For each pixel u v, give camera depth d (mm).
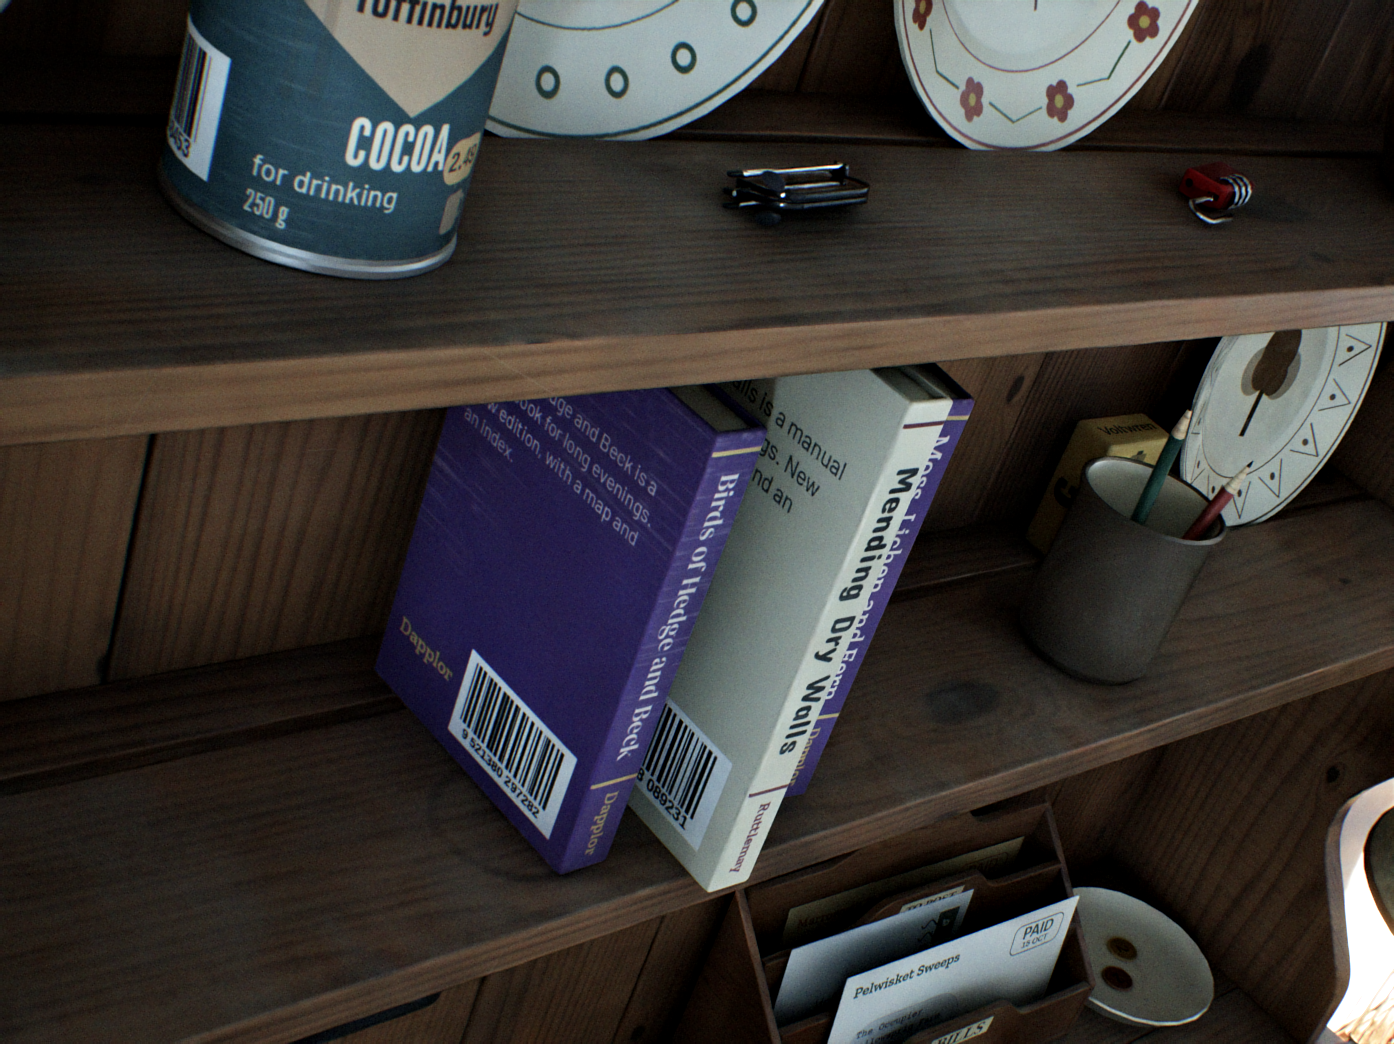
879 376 684
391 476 801
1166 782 1547
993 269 729
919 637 1009
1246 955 1518
